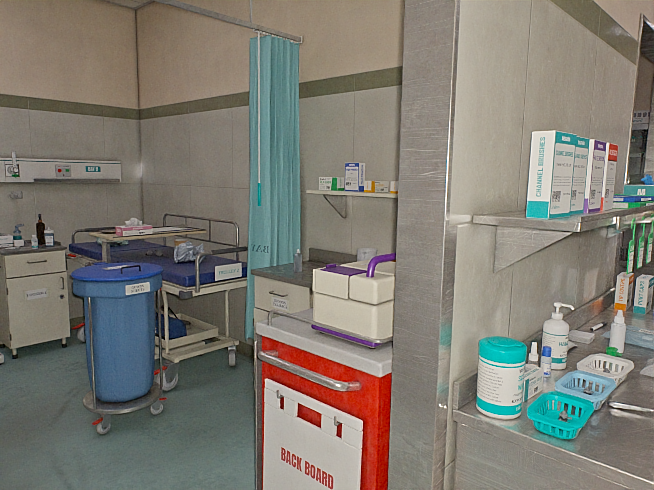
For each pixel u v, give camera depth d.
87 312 2.637
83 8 4.245
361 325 1.376
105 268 2.701
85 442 2.593
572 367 1.479
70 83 4.233
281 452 1.562
